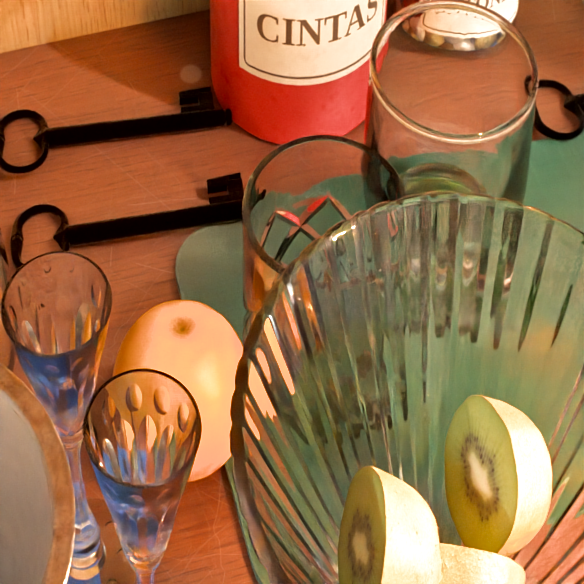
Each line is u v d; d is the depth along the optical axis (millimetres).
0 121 878
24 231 837
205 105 892
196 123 881
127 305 807
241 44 849
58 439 532
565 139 880
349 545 629
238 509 727
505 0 896
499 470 638
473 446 655
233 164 871
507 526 631
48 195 853
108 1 926
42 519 528
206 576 710
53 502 516
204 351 702
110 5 928
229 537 723
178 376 696
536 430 646
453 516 668
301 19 824
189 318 715
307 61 841
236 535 724
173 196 855
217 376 702
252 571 712
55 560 502
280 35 832
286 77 848
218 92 894
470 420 658
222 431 706
